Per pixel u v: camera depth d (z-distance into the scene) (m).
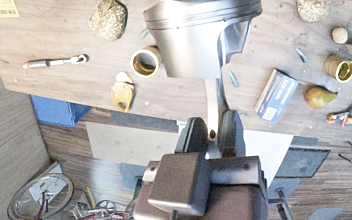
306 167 2.024
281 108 0.518
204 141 0.188
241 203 0.093
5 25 0.442
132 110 0.586
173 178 0.101
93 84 0.541
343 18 0.456
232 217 0.089
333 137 0.666
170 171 0.106
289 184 2.161
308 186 2.229
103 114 1.622
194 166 0.102
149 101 0.572
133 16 0.456
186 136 0.163
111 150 1.821
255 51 0.506
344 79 0.485
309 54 0.509
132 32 0.475
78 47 0.485
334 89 0.564
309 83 0.553
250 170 0.107
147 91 0.556
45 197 1.250
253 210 0.088
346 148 1.925
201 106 0.584
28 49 0.478
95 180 2.072
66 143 1.792
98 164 1.931
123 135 1.729
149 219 0.108
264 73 0.537
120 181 2.063
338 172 2.138
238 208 0.092
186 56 0.107
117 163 1.915
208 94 0.161
